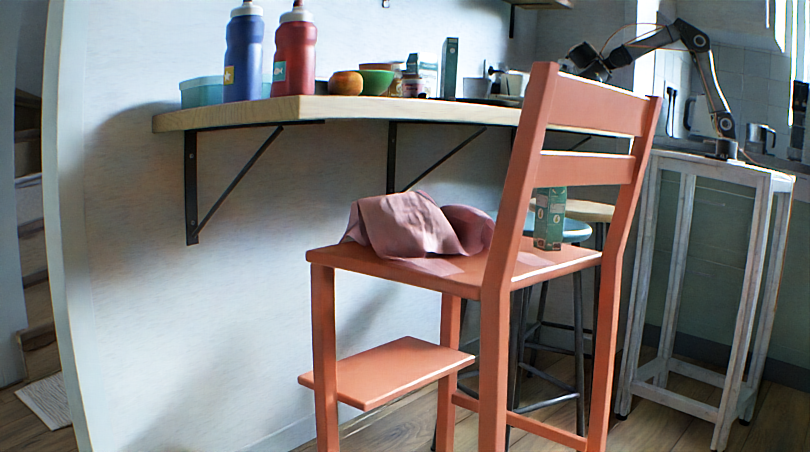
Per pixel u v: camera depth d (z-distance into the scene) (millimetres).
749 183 1508
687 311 2487
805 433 2015
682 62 2433
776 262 1801
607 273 1114
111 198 1067
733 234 2263
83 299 1081
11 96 1630
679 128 2592
